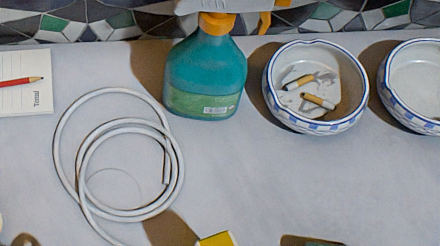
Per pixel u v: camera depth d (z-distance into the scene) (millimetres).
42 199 781
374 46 850
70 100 841
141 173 788
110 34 868
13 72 858
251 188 771
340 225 743
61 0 810
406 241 730
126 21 845
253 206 760
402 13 832
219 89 750
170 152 787
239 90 761
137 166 793
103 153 804
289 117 771
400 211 746
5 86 844
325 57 828
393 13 832
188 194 772
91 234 757
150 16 837
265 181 774
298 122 767
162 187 778
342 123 759
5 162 806
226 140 801
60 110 835
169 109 816
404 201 752
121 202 773
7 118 835
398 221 741
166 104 812
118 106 833
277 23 849
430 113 791
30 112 830
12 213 775
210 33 685
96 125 822
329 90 814
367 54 845
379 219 744
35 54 869
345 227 742
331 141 792
